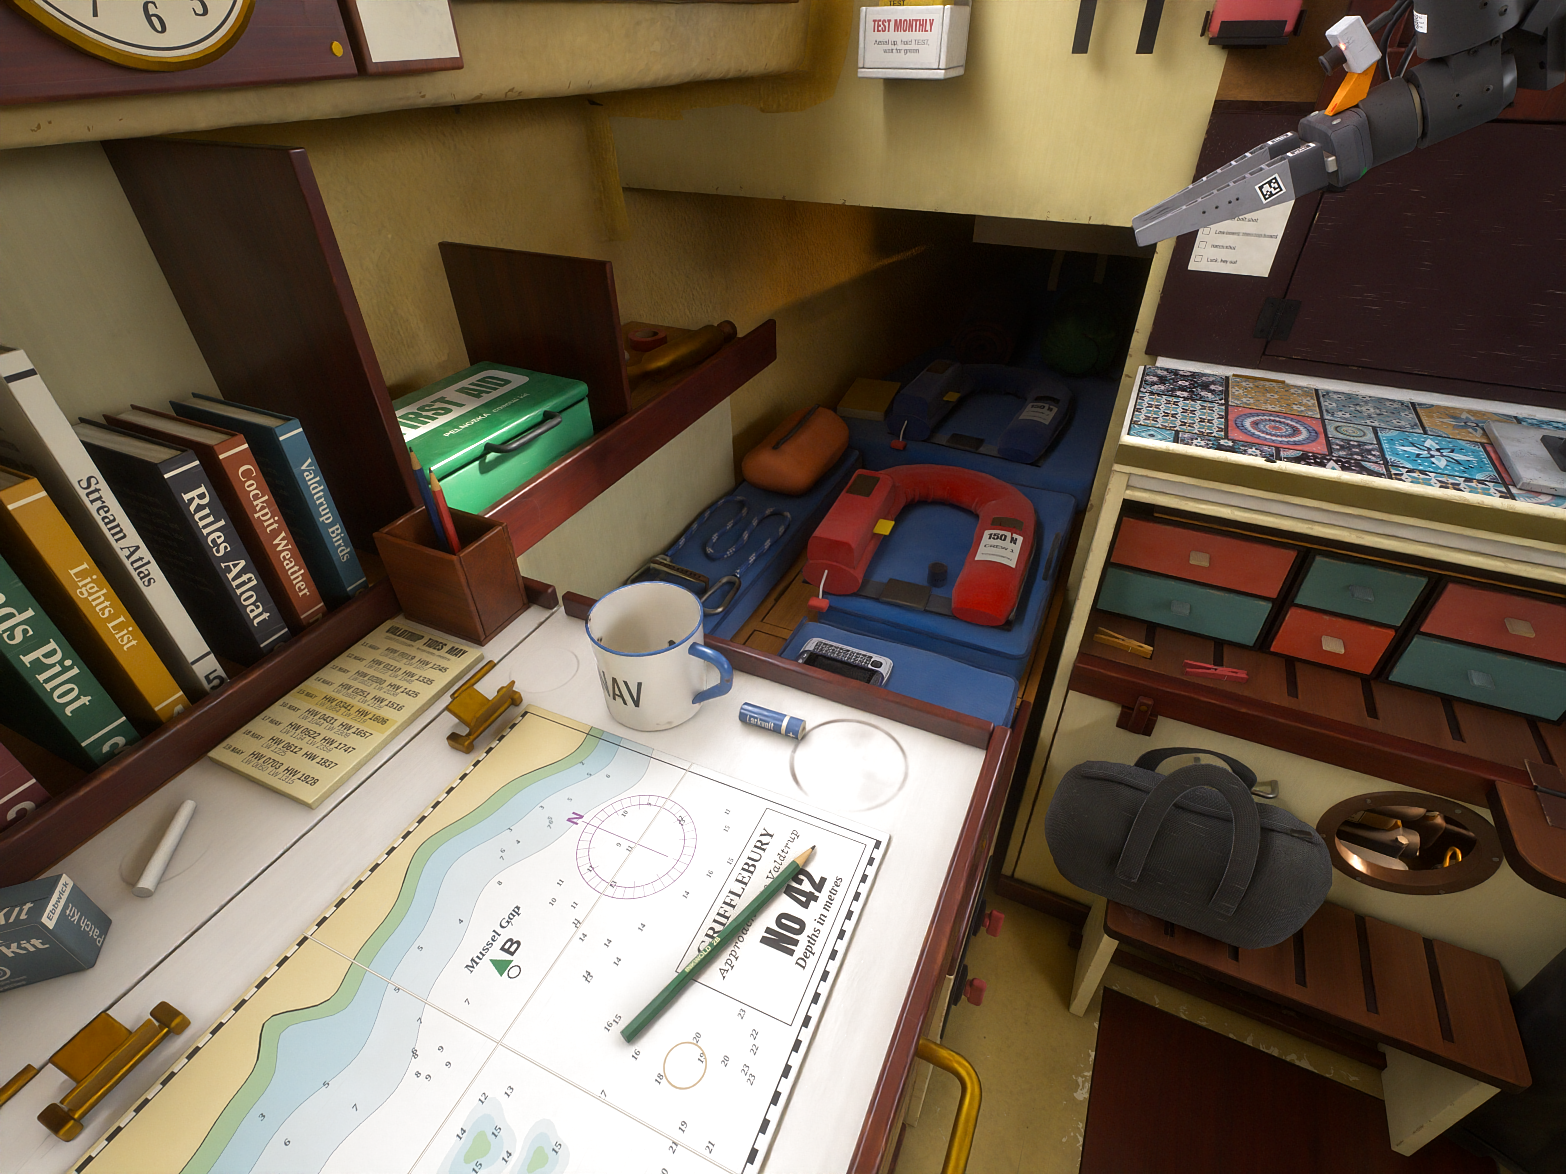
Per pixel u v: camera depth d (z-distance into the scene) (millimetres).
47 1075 383
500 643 644
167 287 652
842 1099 371
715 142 1146
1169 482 824
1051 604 1342
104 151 592
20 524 438
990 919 970
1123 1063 1105
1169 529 951
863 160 1072
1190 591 985
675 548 1282
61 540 457
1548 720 886
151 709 531
